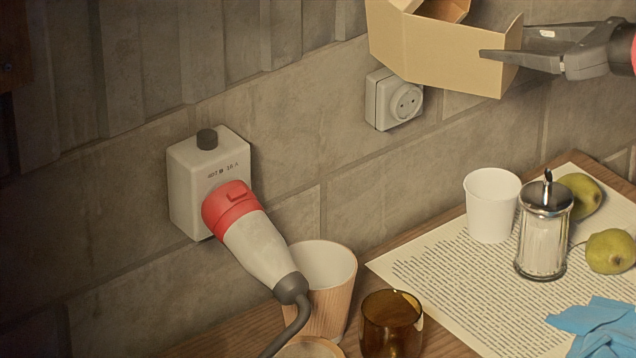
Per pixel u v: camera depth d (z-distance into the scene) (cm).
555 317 229.8
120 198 209.6
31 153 197.6
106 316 217.5
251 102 216.1
